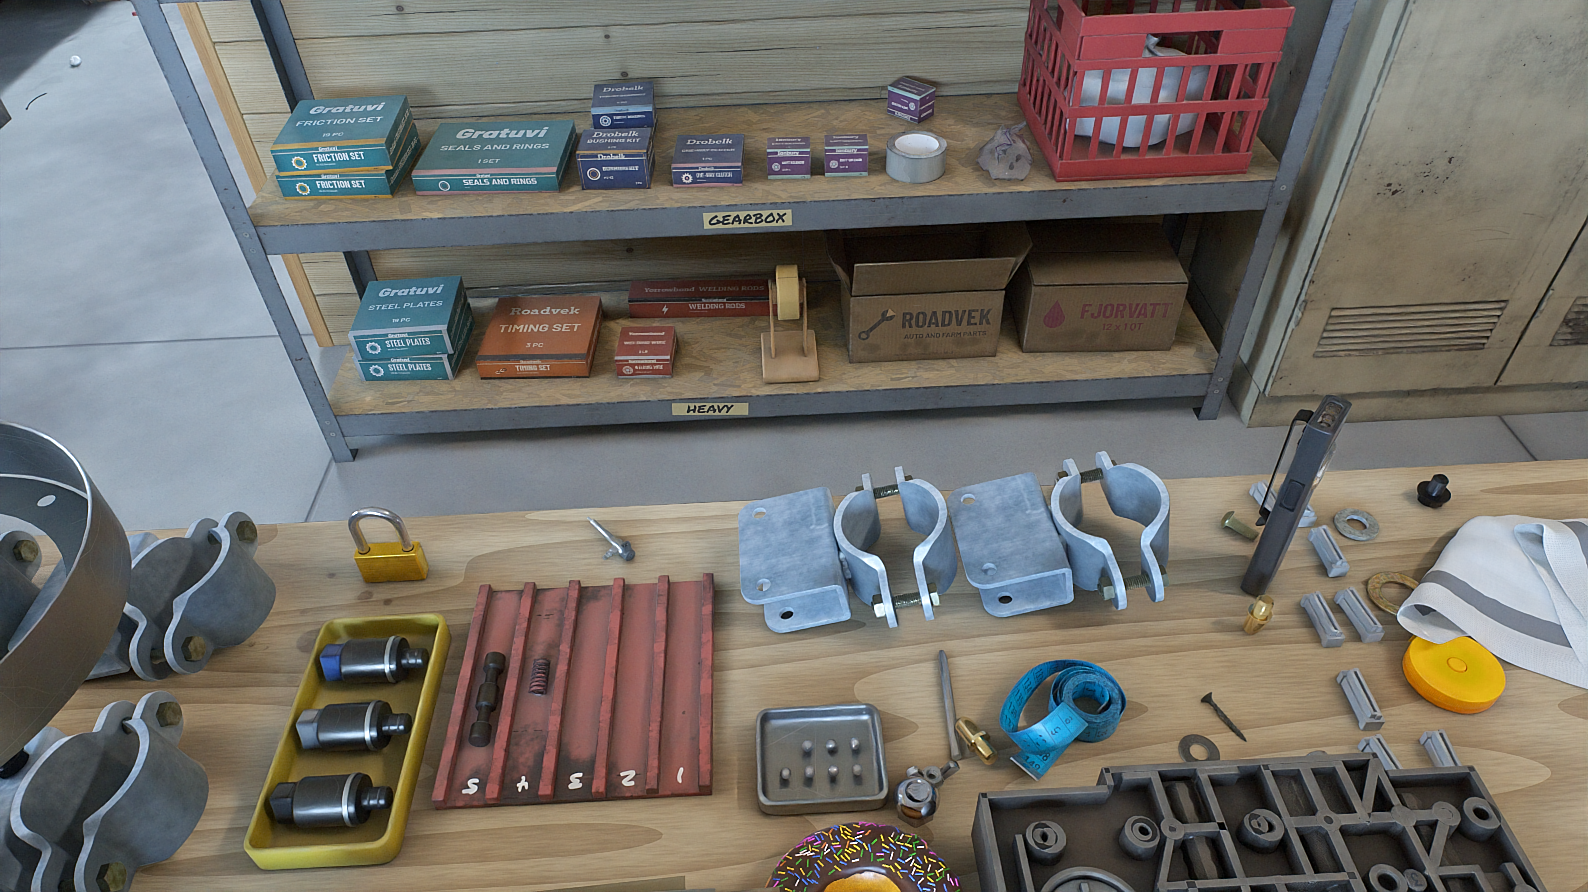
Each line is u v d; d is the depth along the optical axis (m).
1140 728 0.587
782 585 0.620
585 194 1.789
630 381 2.077
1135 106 1.690
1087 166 1.759
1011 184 1.777
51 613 0.486
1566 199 1.745
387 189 1.785
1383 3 1.578
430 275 2.274
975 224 2.147
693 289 2.224
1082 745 0.580
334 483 2.054
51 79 3.578
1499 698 0.595
